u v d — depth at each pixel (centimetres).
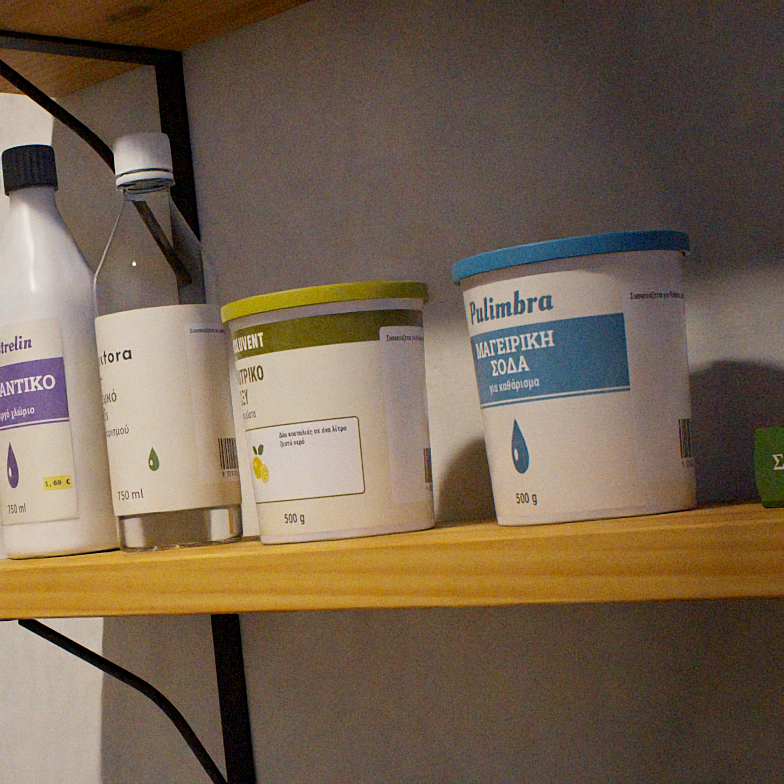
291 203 113.5
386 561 79.3
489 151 101.5
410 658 108.2
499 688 103.2
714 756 92.9
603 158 95.8
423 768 107.9
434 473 105.9
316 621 113.9
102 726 130.9
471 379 103.4
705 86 91.0
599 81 95.7
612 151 95.4
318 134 111.4
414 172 105.7
